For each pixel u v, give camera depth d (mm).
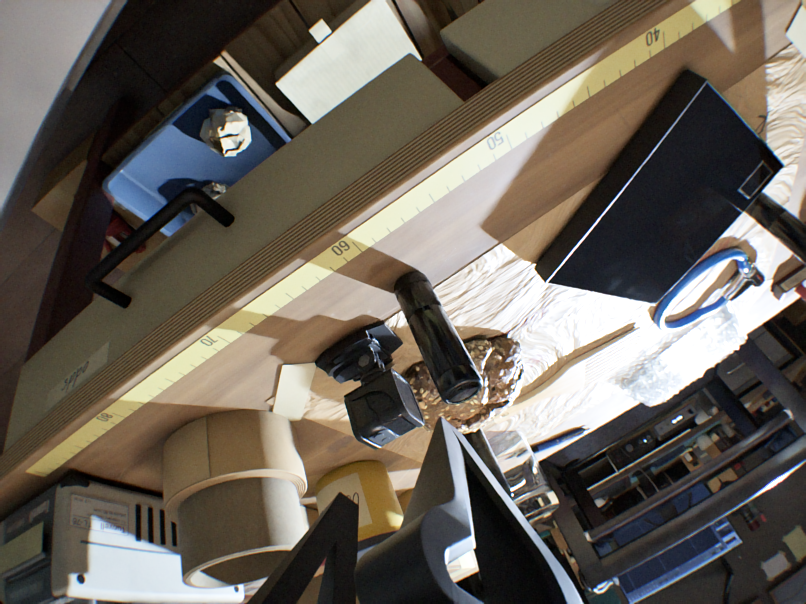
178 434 301
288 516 288
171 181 747
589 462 2432
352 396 271
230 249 291
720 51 227
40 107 216
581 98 221
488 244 278
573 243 281
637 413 1415
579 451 1488
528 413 511
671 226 301
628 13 205
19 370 1260
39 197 838
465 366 223
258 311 251
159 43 825
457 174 230
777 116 284
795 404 901
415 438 451
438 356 229
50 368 346
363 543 383
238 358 274
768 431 882
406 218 239
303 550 147
